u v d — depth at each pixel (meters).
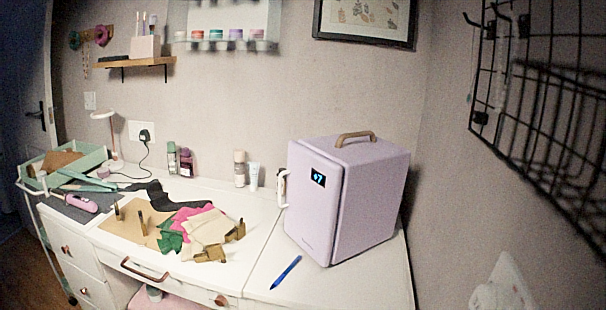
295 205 0.699
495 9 0.240
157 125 1.049
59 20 0.975
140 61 0.823
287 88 0.916
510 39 0.288
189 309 0.817
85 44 0.992
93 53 0.999
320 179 0.599
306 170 0.639
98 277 0.704
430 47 0.793
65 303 1.053
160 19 0.905
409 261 0.752
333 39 0.841
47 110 0.948
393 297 0.570
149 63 0.820
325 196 0.595
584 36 0.140
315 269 0.652
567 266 0.164
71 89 1.086
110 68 1.007
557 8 0.190
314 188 0.624
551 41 0.197
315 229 0.643
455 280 0.417
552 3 0.182
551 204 0.192
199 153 1.053
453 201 0.507
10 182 1.336
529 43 0.262
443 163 0.603
